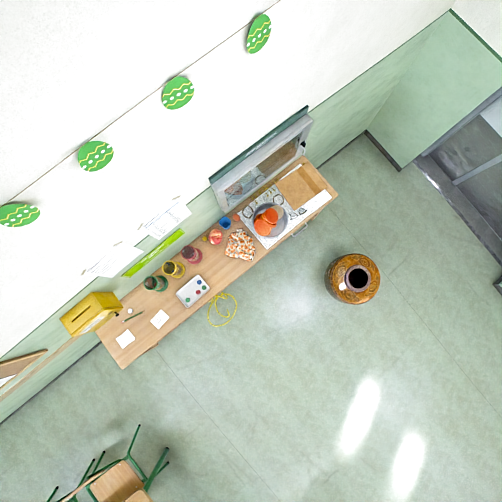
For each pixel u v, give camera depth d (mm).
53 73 489
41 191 700
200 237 2043
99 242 1137
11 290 956
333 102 1616
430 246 2831
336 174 2922
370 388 2674
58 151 639
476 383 2667
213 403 2668
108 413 2657
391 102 2396
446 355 2703
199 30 626
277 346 2729
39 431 2635
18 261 858
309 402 2664
